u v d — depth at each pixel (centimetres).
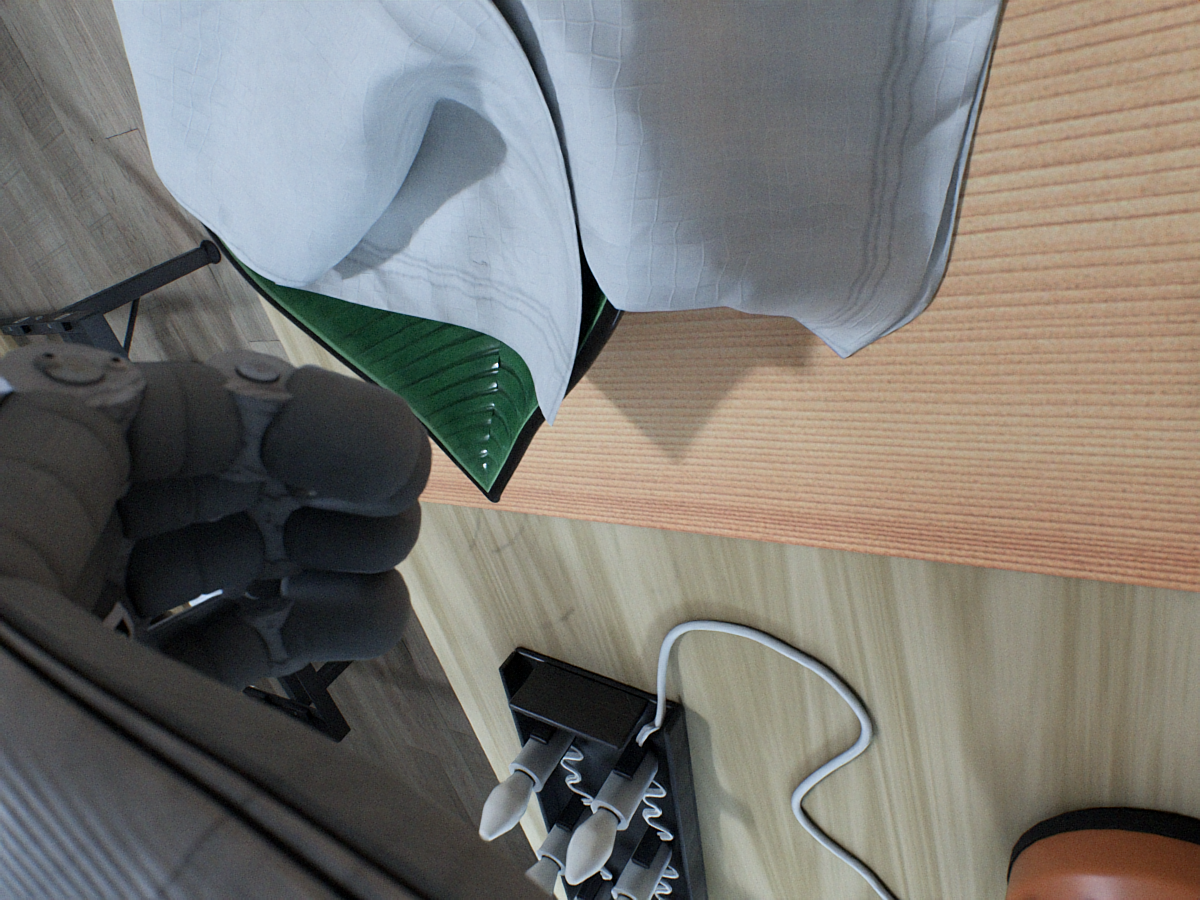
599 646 44.4
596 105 19.1
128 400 9.0
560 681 45.8
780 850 46.5
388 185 25.8
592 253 21.9
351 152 23.7
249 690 200.0
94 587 9.8
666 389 32.3
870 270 23.6
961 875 39.7
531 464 38.8
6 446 7.6
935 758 36.2
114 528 10.5
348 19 20.8
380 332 31.3
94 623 6.2
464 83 22.4
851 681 36.2
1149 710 29.4
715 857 50.6
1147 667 28.5
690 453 33.4
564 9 18.4
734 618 37.8
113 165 170.8
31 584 6.3
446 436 30.9
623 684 45.3
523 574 44.3
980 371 25.6
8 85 173.8
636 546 38.5
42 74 165.9
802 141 21.4
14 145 185.3
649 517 36.7
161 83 26.5
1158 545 25.8
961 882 40.0
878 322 25.7
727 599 37.3
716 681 41.0
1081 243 22.3
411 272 30.2
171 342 198.0
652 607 40.3
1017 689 31.9
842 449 29.7
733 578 36.4
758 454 31.7
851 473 30.1
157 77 26.4
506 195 26.8
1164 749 30.0
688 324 30.1
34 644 5.6
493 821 44.2
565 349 25.2
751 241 21.7
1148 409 23.8
